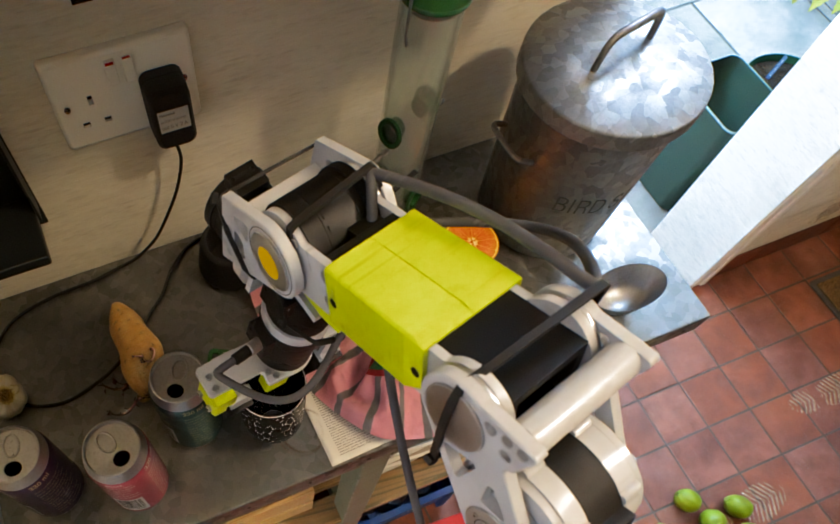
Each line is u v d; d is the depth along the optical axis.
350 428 0.645
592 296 0.241
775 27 2.182
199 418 0.561
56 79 0.504
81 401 0.653
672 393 1.668
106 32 0.495
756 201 1.507
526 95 0.569
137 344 0.618
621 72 0.550
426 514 1.542
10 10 0.454
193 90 0.563
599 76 0.550
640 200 1.904
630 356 0.234
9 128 0.534
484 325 0.257
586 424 0.268
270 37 0.556
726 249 1.627
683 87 0.550
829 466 1.599
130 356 0.617
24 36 0.473
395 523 1.531
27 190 0.575
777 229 1.662
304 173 0.357
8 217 0.589
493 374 0.243
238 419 0.647
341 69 0.618
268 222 0.306
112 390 0.658
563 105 0.546
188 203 0.700
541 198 0.639
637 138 0.538
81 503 0.613
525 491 0.259
